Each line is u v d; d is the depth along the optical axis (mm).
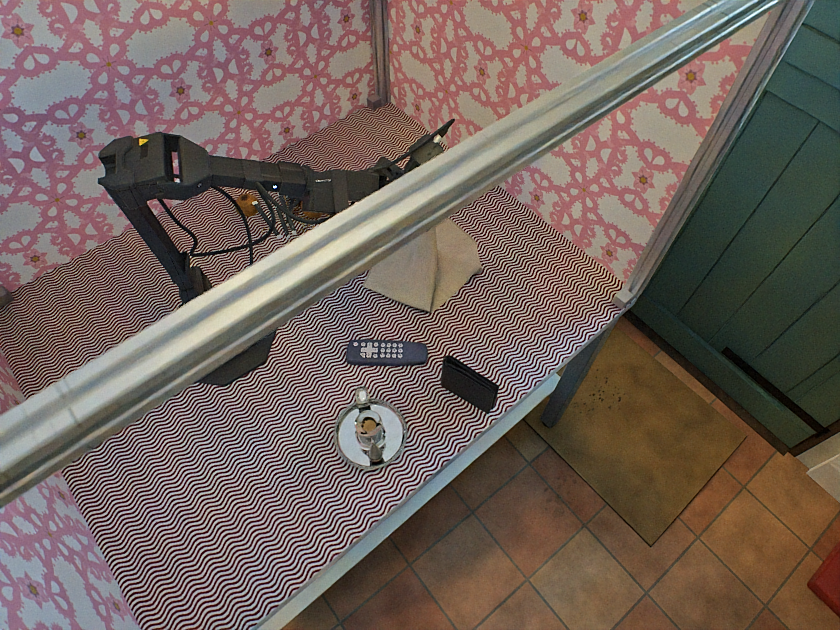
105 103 1006
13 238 1054
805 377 1522
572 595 1468
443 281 1146
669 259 1704
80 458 936
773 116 1223
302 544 867
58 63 910
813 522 1575
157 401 305
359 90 1407
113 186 669
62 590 661
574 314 1109
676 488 1619
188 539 868
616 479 1633
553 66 979
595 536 1552
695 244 1592
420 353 1033
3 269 1081
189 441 956
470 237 1214
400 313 1106
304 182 793
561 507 1595
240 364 1029
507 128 399
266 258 330
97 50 937
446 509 1589
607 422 1730
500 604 1455
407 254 1160
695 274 1651
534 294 1135
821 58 1058
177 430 966
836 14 1010
